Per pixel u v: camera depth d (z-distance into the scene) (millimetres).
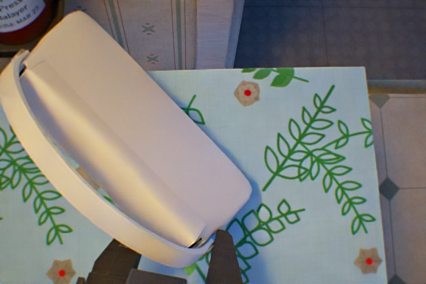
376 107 1526
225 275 538
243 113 745
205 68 1210
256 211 714
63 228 700
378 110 1524
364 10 1597
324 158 733
